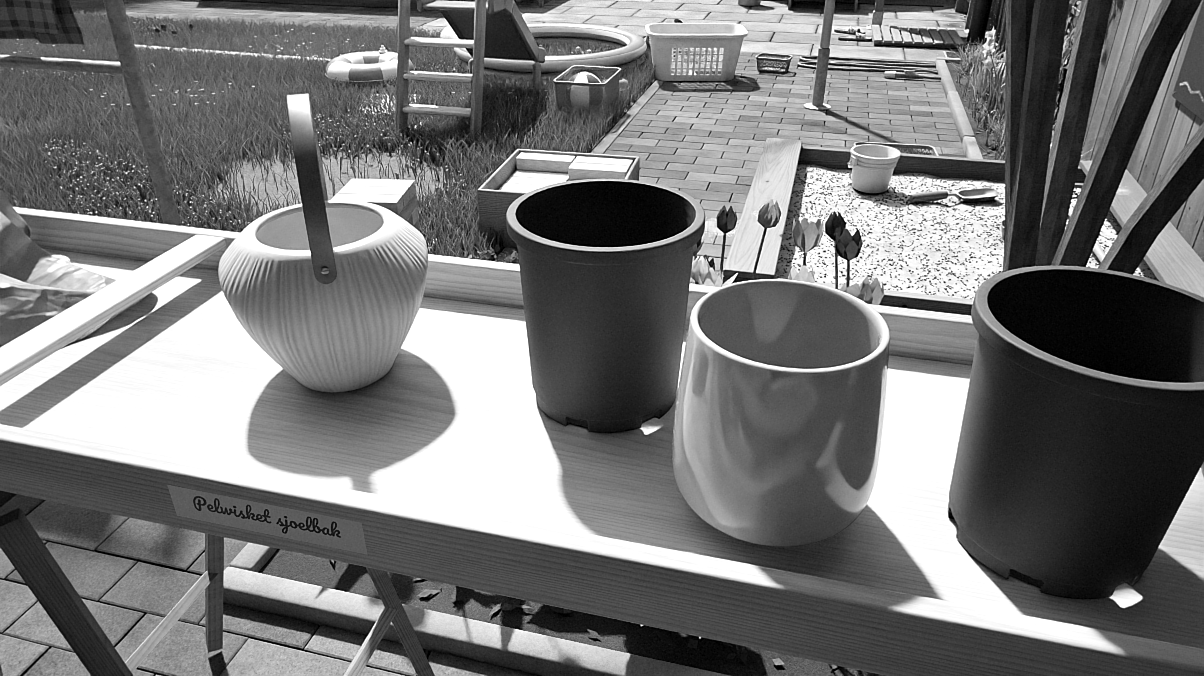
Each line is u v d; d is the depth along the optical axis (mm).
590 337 688
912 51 5733
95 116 4202
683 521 645
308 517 609
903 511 654
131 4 7652
